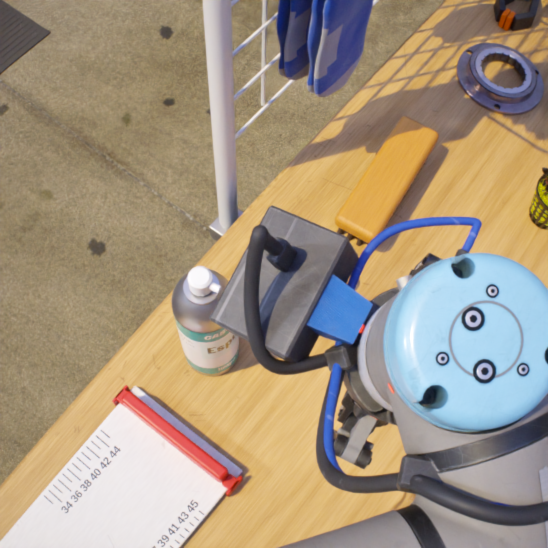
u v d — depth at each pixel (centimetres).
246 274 33.4
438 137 74.4
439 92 81.5
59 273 149.2
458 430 25.4
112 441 62.9
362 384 37.5
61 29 178.6
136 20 180.0
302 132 165.9
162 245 152.6
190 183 159.2
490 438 25.0
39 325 144.1
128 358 67.0
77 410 64.7
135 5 182.5
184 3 183.0
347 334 35.9
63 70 172.5
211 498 61.1
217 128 66.6
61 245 151.9
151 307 146.7
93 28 178.7
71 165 160.5
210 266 71.3
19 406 136.7
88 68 172.8
